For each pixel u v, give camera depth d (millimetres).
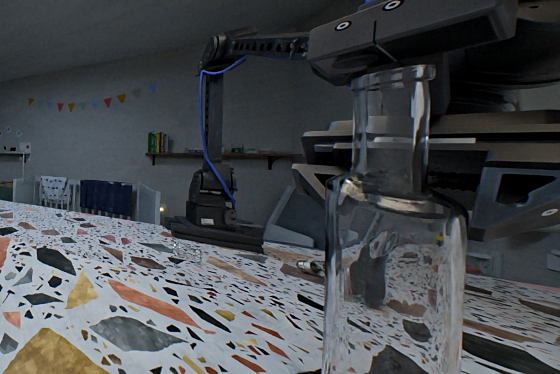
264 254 518
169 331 273
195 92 2024
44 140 2781
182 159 2067
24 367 220
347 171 178
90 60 2392
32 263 439
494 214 121
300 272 435
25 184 2333
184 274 414
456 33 124
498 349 261
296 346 256
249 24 1699
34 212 855
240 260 481
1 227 660
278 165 1755
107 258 472
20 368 219
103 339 258
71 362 227
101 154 2433
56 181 2498
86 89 2524
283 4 1477
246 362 233
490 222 122
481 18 114
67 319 288
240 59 473
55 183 2509
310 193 199
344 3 1379
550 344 270
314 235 1330
